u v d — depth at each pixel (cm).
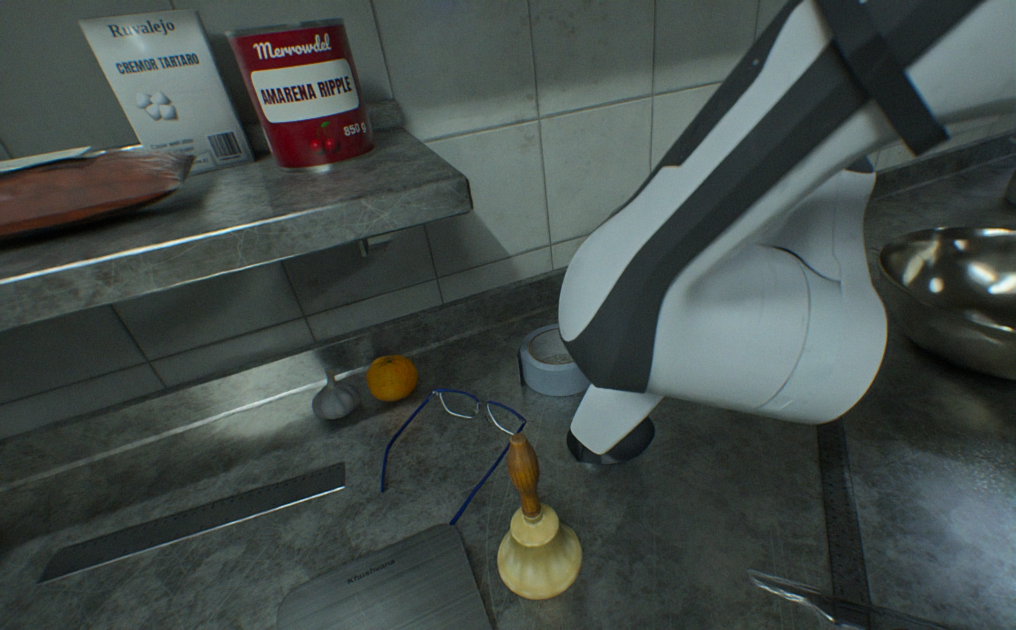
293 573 48.1
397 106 60.9
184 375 67.5
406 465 58.2
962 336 54.7
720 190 17.3
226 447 64.1
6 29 46.2
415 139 53.8
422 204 40.1
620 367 24.0
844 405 25.6
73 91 50.0
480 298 78.2
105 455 65.1
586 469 54.9
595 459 55.1
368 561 46.3
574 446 57.3
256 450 63.0
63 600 48.3
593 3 67.0
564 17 66.3
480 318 79.9
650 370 24.2
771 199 16.9
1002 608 39.1
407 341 76.2
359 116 47.0
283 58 41.2
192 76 47.0
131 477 61.3
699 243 19.0
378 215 39.1
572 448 57.3
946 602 39.9
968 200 103.1
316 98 43.4
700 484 51.7
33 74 48.3
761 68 16.4
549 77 69.2
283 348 71.5
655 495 51.2
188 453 63.9
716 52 78.3
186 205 41.2
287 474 59.0
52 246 35.7
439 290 77.6
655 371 24.4
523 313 83.0
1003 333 51.2
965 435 53.3
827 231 25.7
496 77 66.3
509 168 73.0
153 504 57.3
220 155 50.8
